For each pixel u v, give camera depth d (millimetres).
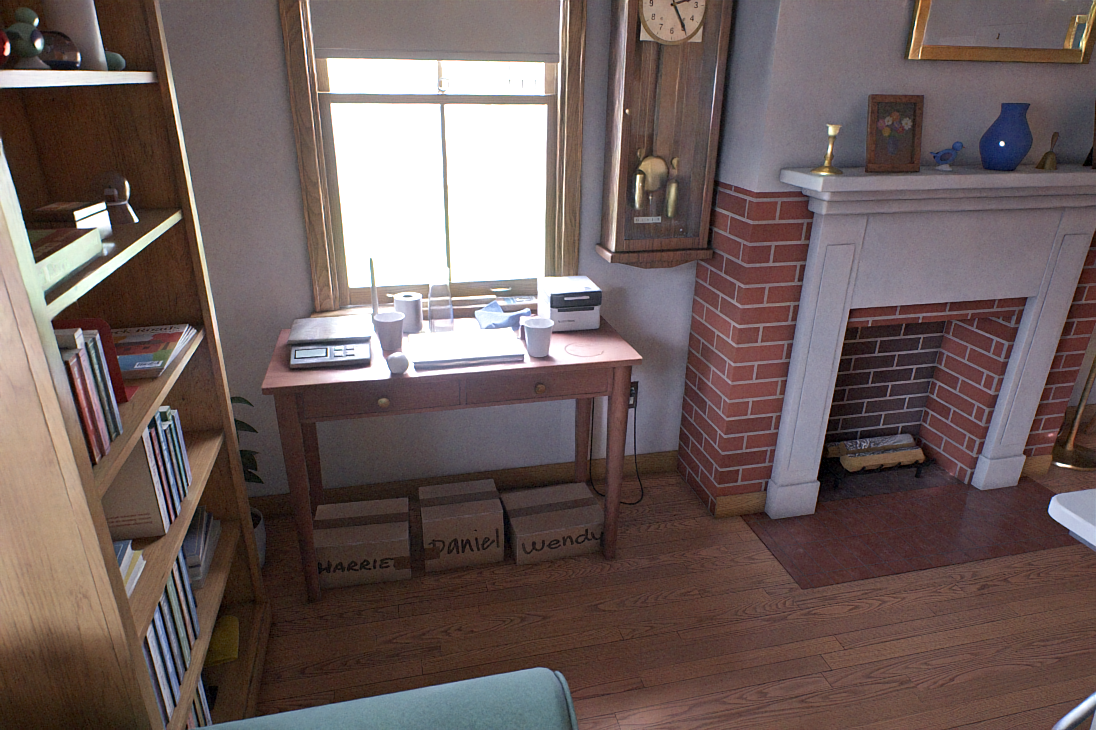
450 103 2145
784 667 1895
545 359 1985
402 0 1967
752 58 2048
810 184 1935
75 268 1026
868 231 2176
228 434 1753
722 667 1892
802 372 2319
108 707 1040
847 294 2242
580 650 1941
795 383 2331
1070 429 2954
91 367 1076
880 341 2760
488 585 2183
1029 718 1754
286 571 2231
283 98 2006
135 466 1287
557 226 2345
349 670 1864
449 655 1917
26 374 834
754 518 2530
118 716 1051
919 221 2205
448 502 2254
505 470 2657
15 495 887
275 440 2400
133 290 1589
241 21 1911
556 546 2288
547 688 1047
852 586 2204
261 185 2081
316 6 1924
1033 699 1808
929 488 2734
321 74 2072
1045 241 2353
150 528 1341
